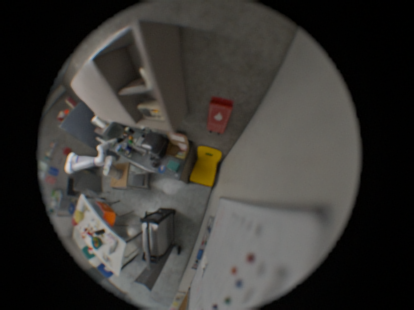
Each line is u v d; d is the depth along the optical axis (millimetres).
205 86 489
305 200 107
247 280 102
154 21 96
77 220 594
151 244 743
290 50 127
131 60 340
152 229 841
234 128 753
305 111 139
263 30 119
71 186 922
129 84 414
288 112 213
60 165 797
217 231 543
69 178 928
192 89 533
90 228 650
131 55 306
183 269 1001
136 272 805
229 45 236
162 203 1666
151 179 1898
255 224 231
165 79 322
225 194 758
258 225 214
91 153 1828
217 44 247
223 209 625
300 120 161
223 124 695
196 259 561
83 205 833
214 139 1012
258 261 126
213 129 792
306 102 131
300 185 134
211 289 174
